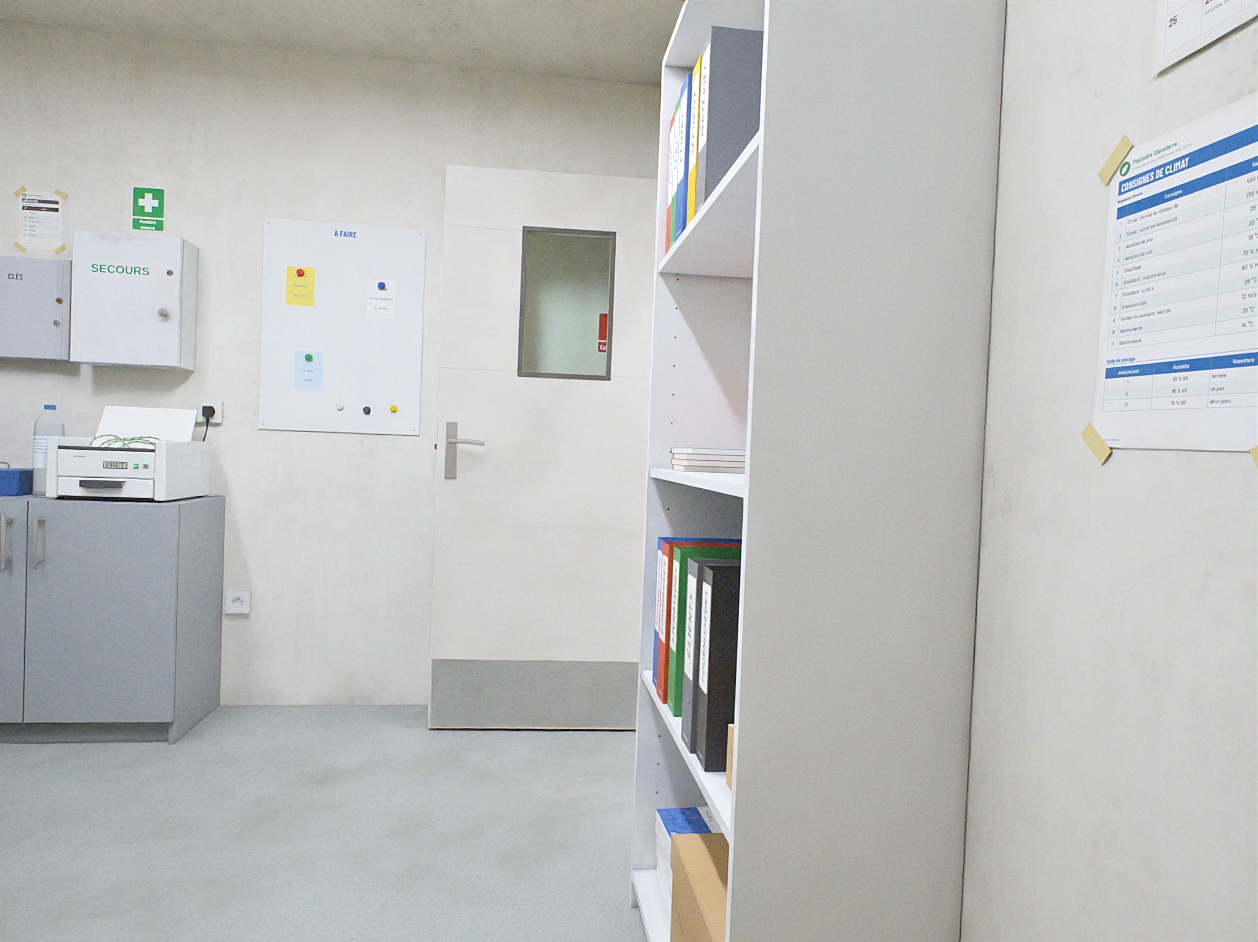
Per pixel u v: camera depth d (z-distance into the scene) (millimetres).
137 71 2901
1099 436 808
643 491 2856
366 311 3020
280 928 1647
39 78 2860
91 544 2532
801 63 966
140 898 1734
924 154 989
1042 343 906
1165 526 724
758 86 1342
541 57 2955
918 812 1012
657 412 1746
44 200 2872
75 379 2902
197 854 1925
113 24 2836
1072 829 830
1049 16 915
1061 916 841
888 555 997
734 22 1544
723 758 1211
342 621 3047
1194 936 678
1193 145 708
